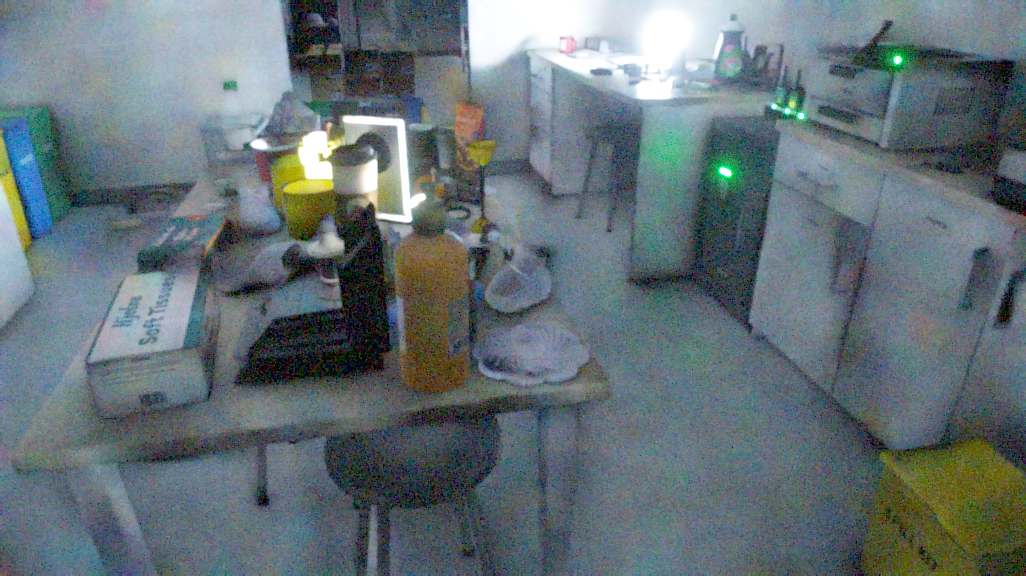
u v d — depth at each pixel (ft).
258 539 4.809
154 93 11.201
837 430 5.922
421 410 2.379
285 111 4.682
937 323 4.749
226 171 5.143
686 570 4.554
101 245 10.012
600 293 8.454
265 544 4.767
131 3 10.533
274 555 4.676
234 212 4.270
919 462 4.078
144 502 5.127
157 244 3.329
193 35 10.955
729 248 7.794
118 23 10.613
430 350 2.364
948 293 4.625
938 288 4.711
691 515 5.023
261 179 4.566
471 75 12.282
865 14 7.027
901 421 5.193
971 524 3.595
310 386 2.491
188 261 2.987
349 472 3.365
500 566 4.603
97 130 11.239
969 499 3.771
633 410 6.234
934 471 3.999
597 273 8.999
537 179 12.931
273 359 2.477
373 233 2.409
